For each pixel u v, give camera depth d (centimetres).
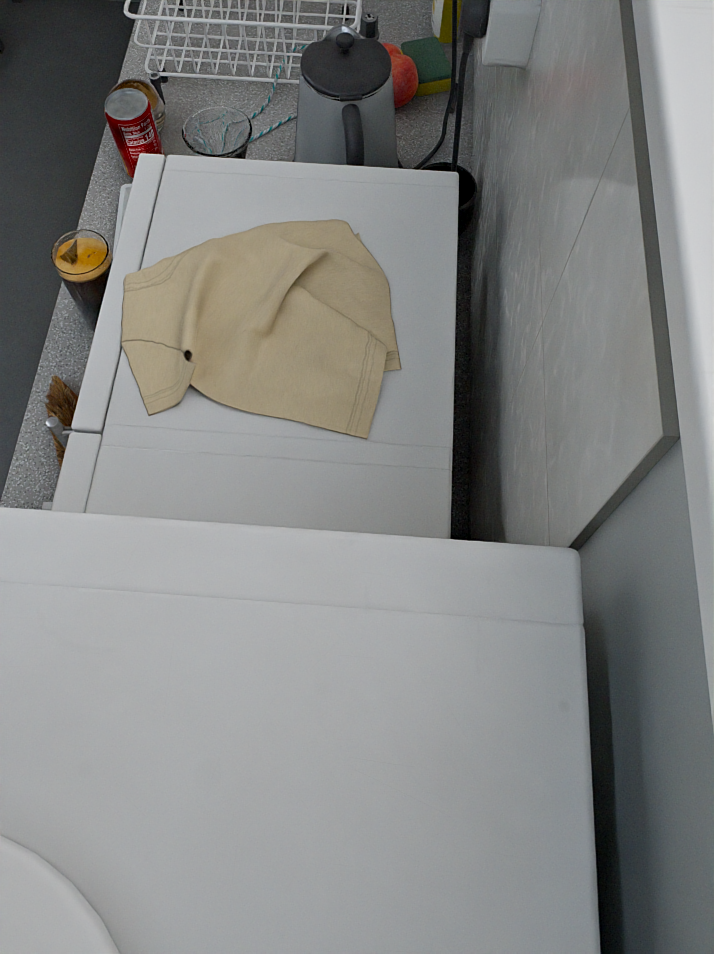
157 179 81.9
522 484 62.2
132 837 30.7
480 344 94.5
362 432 69.3
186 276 75.2
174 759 31.9
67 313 107.0
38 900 28.4
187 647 33.8
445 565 35.4
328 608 34.6
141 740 32.2
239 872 30.3
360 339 72.3
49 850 30.5
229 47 129.1
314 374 70.9
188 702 32.9
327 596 34.8
